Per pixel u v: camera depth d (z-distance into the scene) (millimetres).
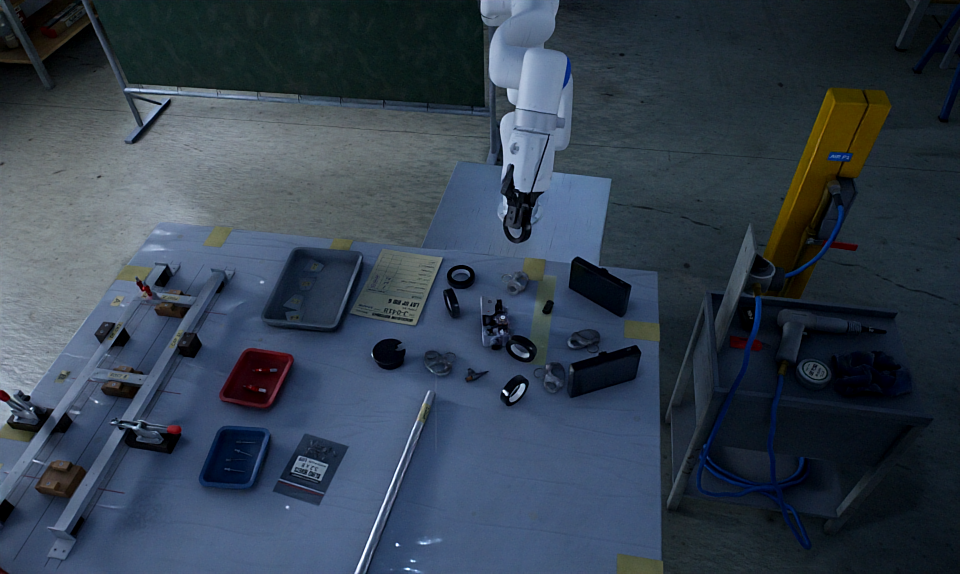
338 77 2937
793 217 1722
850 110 1490
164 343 1408
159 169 3123
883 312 1607
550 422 1237
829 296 2411
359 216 2829
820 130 1551
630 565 1052
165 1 2837
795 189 1685
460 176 1997
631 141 3122
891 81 3388
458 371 1326
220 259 1580
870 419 1438
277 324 1414
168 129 3358
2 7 3366
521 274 1488
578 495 1136
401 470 1166
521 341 1293
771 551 1795
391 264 1543
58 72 3819
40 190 3049
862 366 1486
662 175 2936
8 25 3744
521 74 1167
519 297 1456
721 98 3344
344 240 1607
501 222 1846
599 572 1047
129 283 1537
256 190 2982
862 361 1509
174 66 3062
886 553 1779
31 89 3696
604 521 1103
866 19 3858
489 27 2640
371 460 1198
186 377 1344
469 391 1292
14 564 1094
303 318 1435
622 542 1078
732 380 1511
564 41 3825
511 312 1427
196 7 2820
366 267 1541
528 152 1161
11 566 1092
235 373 1322
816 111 3230
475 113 2930
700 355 1722
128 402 1307
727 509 1881
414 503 1138
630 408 1251
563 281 1484
